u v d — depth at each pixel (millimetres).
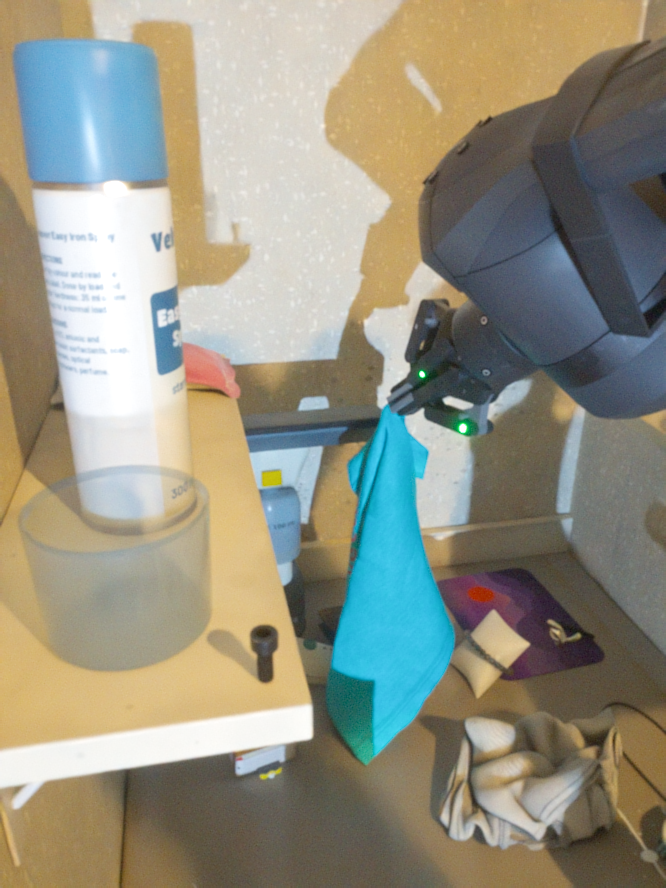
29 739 230
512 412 1028
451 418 596
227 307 884
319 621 969
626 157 268
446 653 753
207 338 894
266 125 811
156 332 315
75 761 233
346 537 1055
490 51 828
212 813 698
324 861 652
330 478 1010
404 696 745
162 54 762
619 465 977
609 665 891
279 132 816
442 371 599
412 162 860
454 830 670
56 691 250
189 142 801
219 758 759
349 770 745
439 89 833
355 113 825
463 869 646
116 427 323
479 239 346
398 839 673
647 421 668
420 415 999
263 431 752
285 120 813
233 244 855
